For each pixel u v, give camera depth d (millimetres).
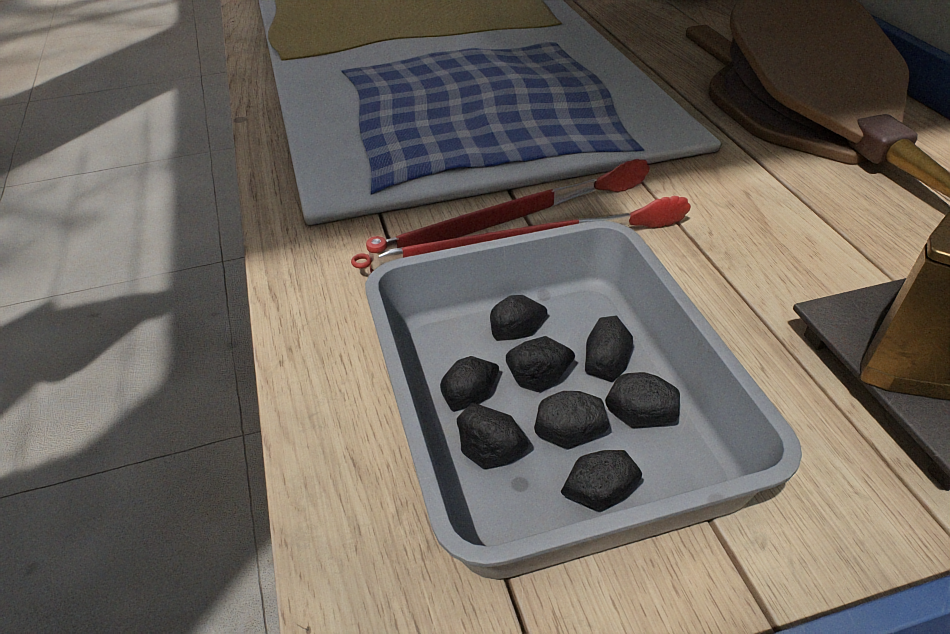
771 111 712
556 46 859
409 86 790
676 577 379
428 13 952
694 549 391
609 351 468
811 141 684
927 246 381
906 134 636
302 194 638
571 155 676
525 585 378
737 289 550
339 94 782
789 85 673
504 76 802
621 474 391
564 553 369
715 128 733
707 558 387
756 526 400
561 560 377
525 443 420
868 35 715
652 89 773
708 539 395
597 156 673
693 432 444
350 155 685
